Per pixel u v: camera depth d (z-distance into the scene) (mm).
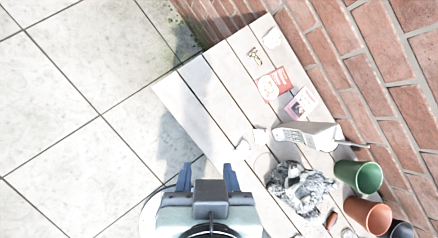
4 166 1061
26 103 1074
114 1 1164
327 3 477
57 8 1090
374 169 665
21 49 1057
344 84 595
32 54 1071
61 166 1134
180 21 1267
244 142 594
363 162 635
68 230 1159
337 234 746
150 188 1274
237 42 600
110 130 1194
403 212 772
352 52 511
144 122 1243
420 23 367
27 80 1071
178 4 1184
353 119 661
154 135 1264
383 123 575
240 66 607
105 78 1171
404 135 546
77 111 1142
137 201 1256
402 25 391
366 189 661
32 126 1087
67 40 1111
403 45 412
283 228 679
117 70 1186
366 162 629
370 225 699
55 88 1107
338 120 719
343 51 527
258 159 639
